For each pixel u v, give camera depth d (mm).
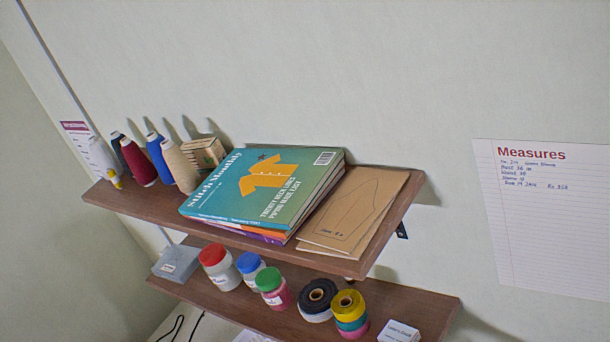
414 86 616
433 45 561
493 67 533
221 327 1622
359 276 591
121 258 1733
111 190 1055
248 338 1201
